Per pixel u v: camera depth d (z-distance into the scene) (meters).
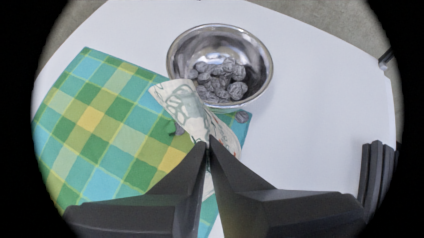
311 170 0.272
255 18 0.414
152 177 0.248
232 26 0.278
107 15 0.383
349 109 0.328
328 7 0.524
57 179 0.228
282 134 0.293
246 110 0.307
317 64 0.369
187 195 0.051
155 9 0.400
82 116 0.275
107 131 0.269
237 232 0.054
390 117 0.335
